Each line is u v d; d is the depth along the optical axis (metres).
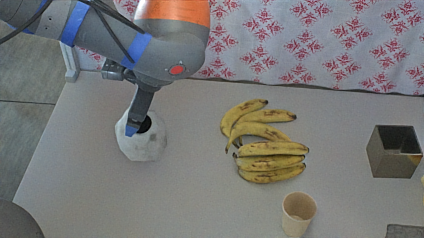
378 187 1.219
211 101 1.411
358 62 1.389
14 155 2.259
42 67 2.698
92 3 0.603
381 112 1.407
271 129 1.279
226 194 1.186
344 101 1.433
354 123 1.372
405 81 1.432
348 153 1.293
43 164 1.228
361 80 1.445
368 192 1.207
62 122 1.330
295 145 1.168
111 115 1.356
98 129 1.318
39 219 1.117
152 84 0.876
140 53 0.721
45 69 2.687
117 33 0.703
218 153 1.275
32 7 0.650
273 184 1.212
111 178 1.206
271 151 1.160
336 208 1.170
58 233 1.094
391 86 1.447
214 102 1.408
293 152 1.167
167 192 1.183
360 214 1.161
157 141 1.043
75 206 1.145
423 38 1.314
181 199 1.171
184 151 1.276
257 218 1.142
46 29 0.681
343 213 1.161
